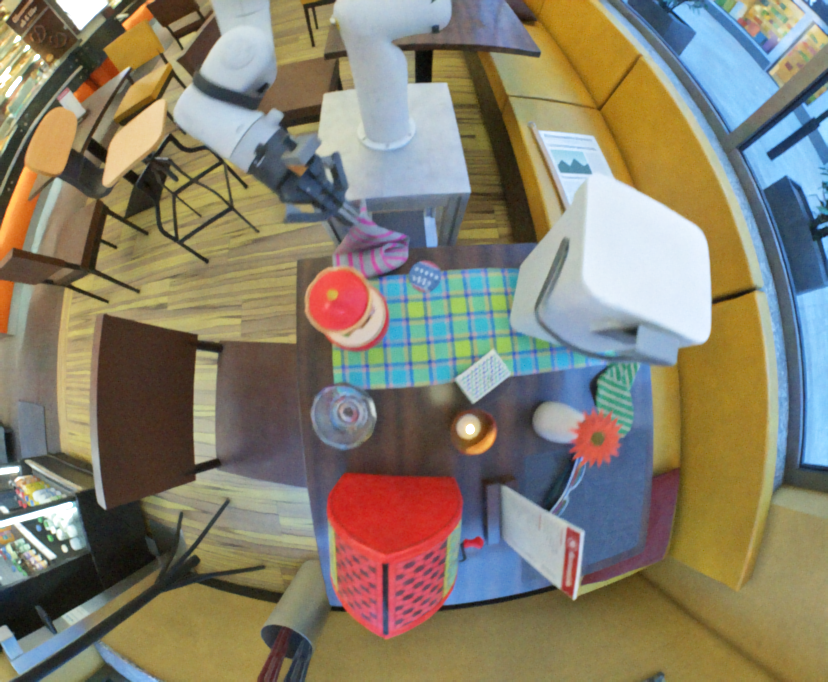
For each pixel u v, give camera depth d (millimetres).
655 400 742
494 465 461
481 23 659
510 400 478
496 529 415
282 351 781
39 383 1212
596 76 868
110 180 597
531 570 423
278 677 526
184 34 1304
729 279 537
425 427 473
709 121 580
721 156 555
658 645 431
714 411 593
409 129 528
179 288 1300
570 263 268
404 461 464
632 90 714
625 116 802
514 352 490
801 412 373
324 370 489
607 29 678
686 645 360
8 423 1135
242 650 616
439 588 261
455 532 302
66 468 895
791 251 1015
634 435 460
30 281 680
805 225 834
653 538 574
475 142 1408
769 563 275
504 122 1026
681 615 504
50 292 1336
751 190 507
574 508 442
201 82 201
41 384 1211
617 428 259
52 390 1205
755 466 412
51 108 1055
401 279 511
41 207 1487
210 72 200
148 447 485
